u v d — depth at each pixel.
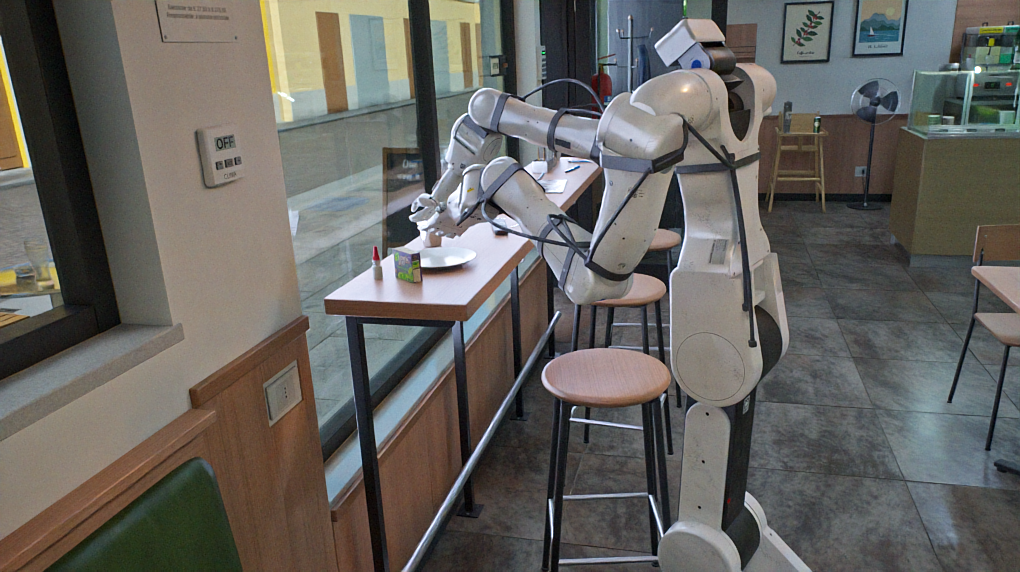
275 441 1.589
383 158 5.968
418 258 1.811
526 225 1.382
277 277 1.585
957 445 3.074
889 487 2.806
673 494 2.811
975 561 2.398
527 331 3.777
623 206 1.094
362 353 1.807
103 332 1.266
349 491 1.919
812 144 7.599
